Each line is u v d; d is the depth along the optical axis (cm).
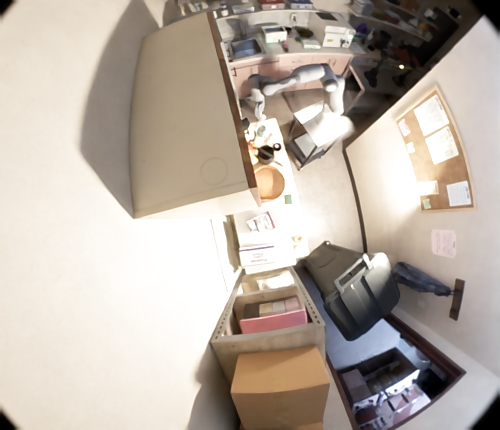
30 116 10.0
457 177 55.7
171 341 36.1
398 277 121.0
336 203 224.7
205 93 35.4
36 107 10.7
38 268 11.7
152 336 30.5
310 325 53.6
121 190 33.7
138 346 25.2
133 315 27.8
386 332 203.8
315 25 124.9
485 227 34.8
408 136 95.0
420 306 97.2
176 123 36.0
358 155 186.8
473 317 31.8
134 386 18.4
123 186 34.6
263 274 139.0
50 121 14.3
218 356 54.9
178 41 37.6
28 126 10.1
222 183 34.3
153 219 45.1
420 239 104.2
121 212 32.8
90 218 23.8
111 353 18.3
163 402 21.9
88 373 11.9
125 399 14.6
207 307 65.3
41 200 13.9
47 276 12.8
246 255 112.1
